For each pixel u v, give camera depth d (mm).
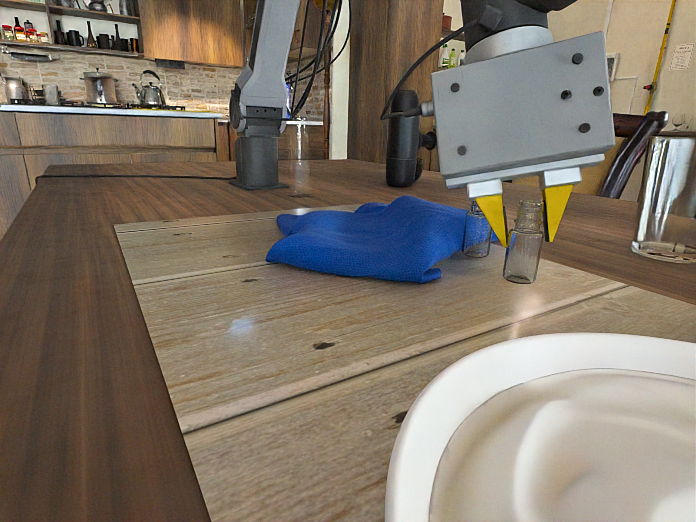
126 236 393
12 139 1954
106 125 2132
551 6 266
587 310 259
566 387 108
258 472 132
